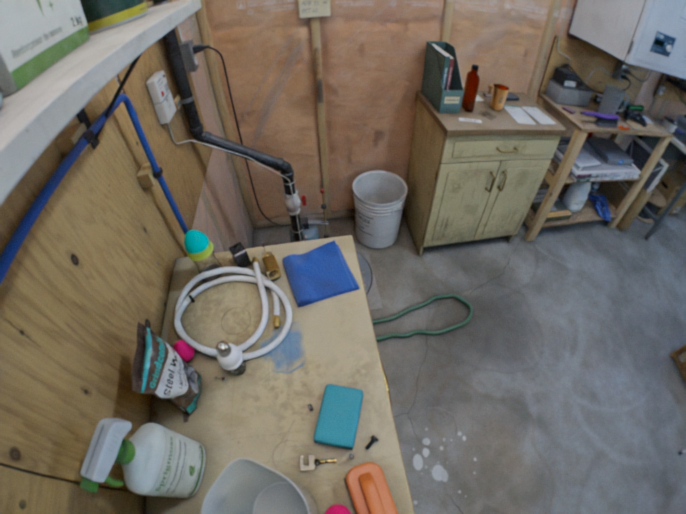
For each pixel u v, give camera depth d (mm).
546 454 1172
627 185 1924
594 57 1433
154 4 661
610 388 1333
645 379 1334
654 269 1819
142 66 665
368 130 1692
